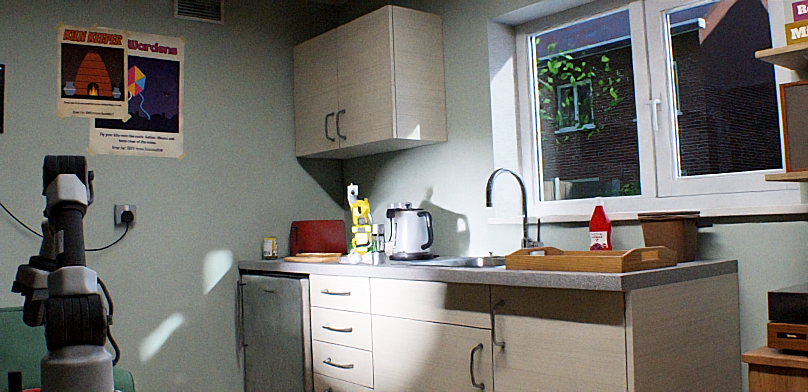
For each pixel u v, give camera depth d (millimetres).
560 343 1847
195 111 3209
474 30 2935
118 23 3003
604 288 1693
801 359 1505
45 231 1160
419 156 3214
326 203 3627
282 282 2942
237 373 3251
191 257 3152
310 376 2823
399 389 2384
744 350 2024
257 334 3124
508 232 2782
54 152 2806
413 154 3247
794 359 1515
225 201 3275
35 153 2758
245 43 3392
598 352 1751
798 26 1676
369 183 3517
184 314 3112
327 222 3343
